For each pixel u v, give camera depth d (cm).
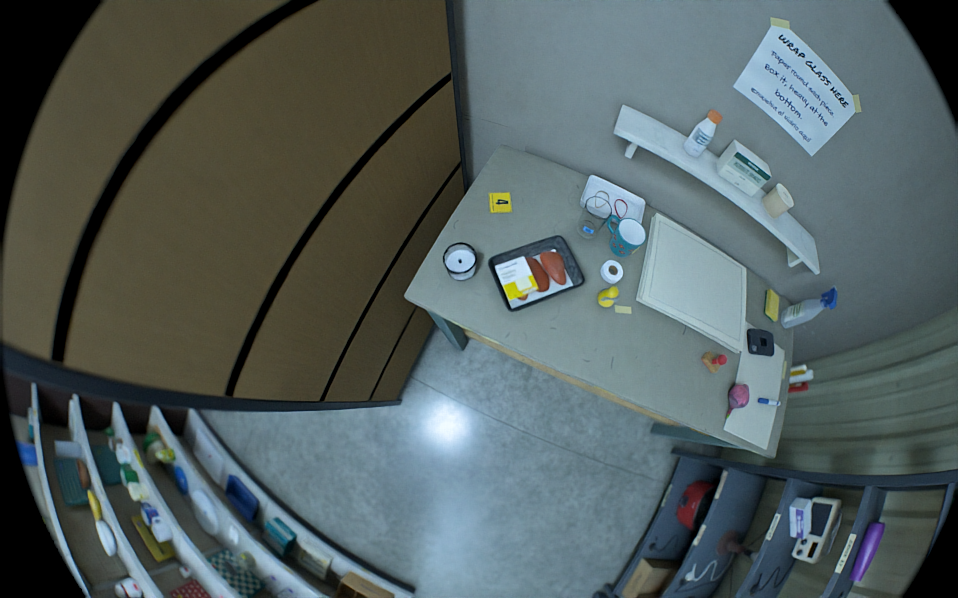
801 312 61.1
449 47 50.4
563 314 71.0
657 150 51.8
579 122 68.1
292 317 47.9
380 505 127.2
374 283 74.9
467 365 151.7
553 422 143.4
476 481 133.7
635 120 53.9
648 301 69.3
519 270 69.0
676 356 68.1
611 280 72.3
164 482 66.3
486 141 90.6
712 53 31.5
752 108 35.9
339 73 31.1
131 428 65.3
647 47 39.1
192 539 54.1
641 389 65.6
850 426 48.2
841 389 61.1
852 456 40.4
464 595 110.9
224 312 31.0
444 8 39.5
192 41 8.0
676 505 114.9
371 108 42.5
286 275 42.5
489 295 72.1
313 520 120.4
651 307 71.5
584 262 75.3
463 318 70.3
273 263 38.4
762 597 34.9
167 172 14.5
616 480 133.3
